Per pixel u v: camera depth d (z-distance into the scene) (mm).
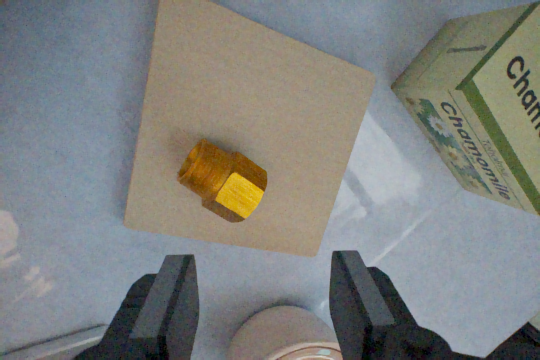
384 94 319
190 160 259
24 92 240
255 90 263
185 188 271
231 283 335
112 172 271
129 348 70
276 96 269
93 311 303
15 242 268
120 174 273
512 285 466
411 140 344
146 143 252
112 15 241
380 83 315
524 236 441
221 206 248
